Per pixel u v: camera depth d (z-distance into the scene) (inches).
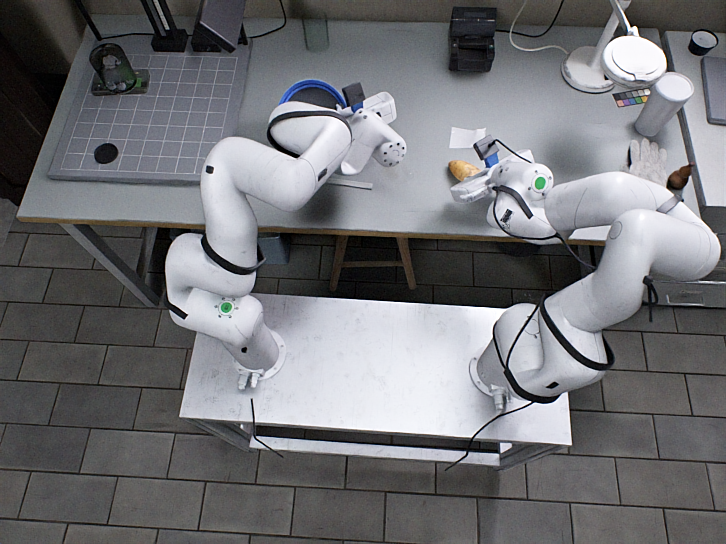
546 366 35.08
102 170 55.25
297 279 83.87
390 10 64.34
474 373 49.08
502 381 45.53
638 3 61.67
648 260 29.34
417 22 64.50
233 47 44.26
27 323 81.39
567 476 71.44
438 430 47.46
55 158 55.97
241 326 39.12
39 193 55.36
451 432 47.37
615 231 30.40
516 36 63.33
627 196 33.12
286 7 64.76
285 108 36.19
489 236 52.72
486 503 70.23
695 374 76.88
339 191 54.91
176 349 79.38
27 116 70.14
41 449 73.85
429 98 59.71
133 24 65.08
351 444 68.28
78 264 85.33
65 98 60.49
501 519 69.43
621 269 29.87
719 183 54.63
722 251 62.72
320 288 83.03
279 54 62.72
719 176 54.98
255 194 34.42
